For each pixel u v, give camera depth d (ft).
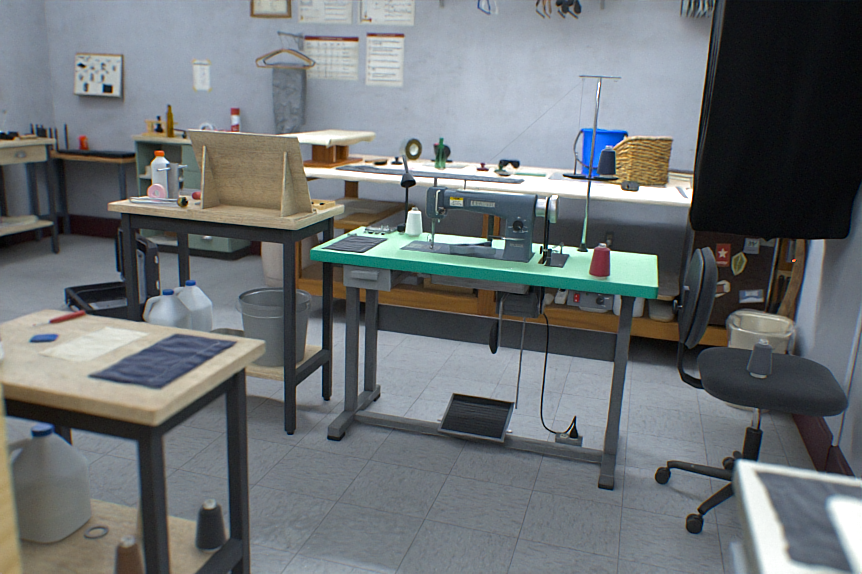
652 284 7.897
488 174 13.945
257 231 9.027
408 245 9.243
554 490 8.537
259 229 9.013
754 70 8.484
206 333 5.566
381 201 16.192
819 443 9.281
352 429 9.819
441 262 8.462
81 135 19.644
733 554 3.583
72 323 5.654
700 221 9.204
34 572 5.241
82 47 19.346
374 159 14.474
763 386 7.409
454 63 16.762
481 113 16.861
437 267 8.416
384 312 10.350
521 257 8.745
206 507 5.497
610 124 16.138
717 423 10.503
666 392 11.528
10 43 18.467
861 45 8.286
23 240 19.498
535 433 9.942
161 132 18.629
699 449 9.698
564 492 8.504
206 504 5.495
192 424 9.757
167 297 9.971
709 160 8.960
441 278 8.988
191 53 18.518
